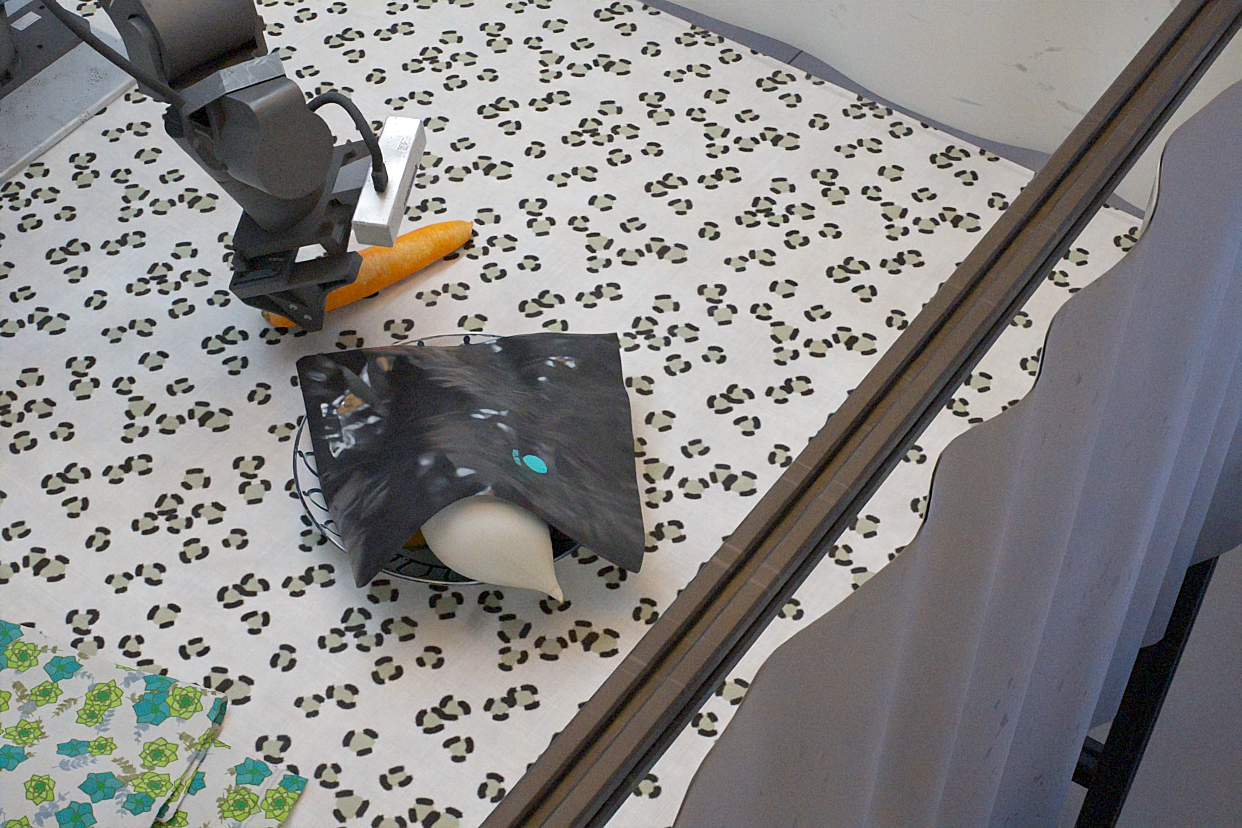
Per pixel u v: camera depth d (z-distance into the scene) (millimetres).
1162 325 819
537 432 1299
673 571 1313
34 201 1544
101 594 1287
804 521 585
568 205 1552
